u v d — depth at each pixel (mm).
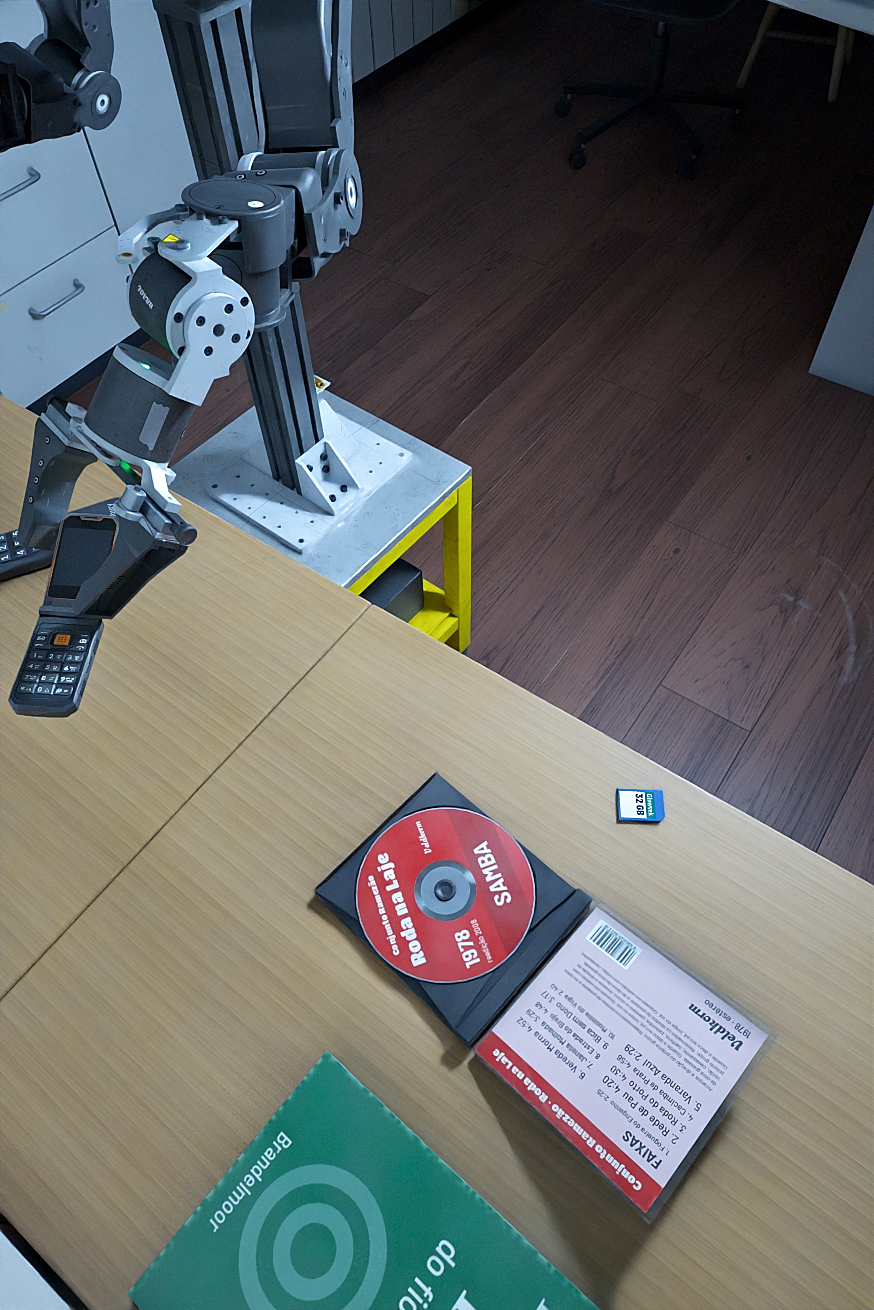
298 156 647
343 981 551
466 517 1352
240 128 850
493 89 3022
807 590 1722
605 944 550
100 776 640
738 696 1589
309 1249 453
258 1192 468
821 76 2992
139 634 714
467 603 1536
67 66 914
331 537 1209
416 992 542
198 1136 504
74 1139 505
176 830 614
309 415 1162
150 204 2013
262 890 587
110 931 574
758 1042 498
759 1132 495
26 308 1881
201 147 885
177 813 621
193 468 1298
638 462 1945
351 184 662
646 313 2258
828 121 2809
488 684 674
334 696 673
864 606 1696
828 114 2836
